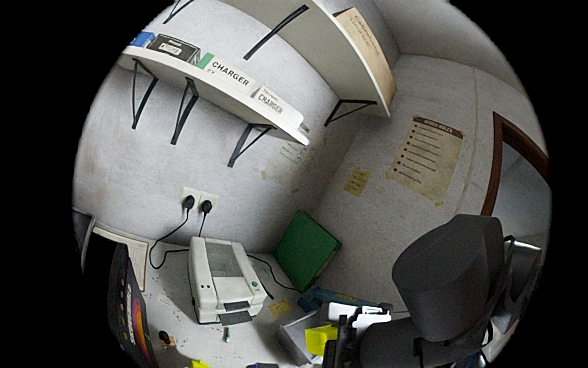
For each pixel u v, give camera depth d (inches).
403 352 2.05
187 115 11.37
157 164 11.15
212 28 5.83
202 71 5.32
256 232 27.11
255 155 20.31
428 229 18.77
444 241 2.22
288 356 10.93
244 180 21.02
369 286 22.47
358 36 9.83
